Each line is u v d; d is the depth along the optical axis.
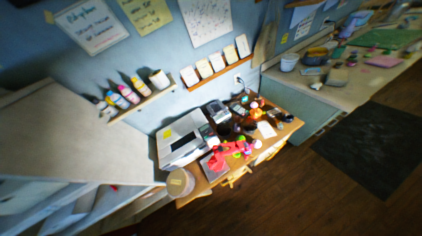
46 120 0.323
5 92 0.309
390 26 0.842
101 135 0.477
